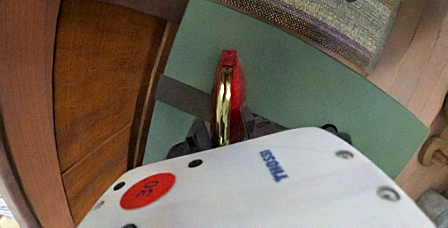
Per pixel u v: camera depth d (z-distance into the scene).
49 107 0.159
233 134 0.142
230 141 0.142
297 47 0.191
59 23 0.136
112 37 0.234
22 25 0.093
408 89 0.608
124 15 0.235
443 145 0.614
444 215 0.571
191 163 0.063
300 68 0.199
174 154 0.098
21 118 0.123
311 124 0.221
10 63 0.095
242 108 0.140
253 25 0.189
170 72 0.221
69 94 0.194
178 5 0.368
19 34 0.093
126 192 0.054
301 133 0.065
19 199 0.125
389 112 0.199
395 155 0.219
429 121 0.635
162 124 0.248
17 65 0.102
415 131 0.201
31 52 0.113
